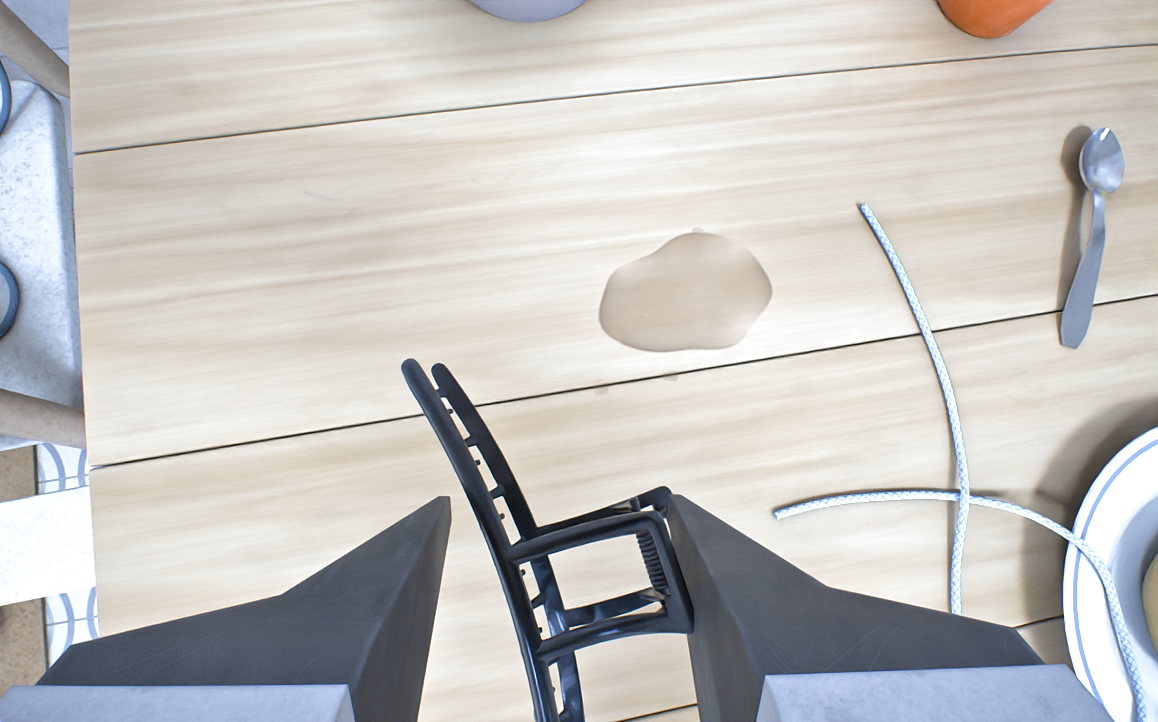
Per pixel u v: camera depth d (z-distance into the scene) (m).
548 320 0.309
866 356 0.321
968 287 0.333
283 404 0.291
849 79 0.347
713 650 0.092
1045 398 0.327
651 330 0.313
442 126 0.320
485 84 0.326
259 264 0.300
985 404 0.323
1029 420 0.324
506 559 0.119
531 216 0.317
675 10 0.343
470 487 0.121
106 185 0.300
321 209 0.307
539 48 0.332
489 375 0.302
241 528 0.281
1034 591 0.310
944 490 0.314
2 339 0.463
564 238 0.316
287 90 0.316
